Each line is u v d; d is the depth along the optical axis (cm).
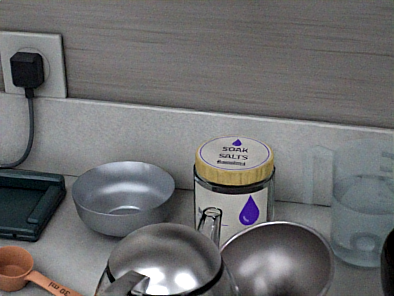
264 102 90.8
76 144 98.4
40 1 91.5
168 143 95.1
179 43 89.8
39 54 93.3
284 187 94.1
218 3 86.4
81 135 97.6
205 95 92.2
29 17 92.8
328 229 89.8
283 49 87.1
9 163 102.5
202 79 91.3
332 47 85.6
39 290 80.3
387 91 86.5
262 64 88.6
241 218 82.0
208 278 53.4
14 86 96.9
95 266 83.9
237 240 71.8
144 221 85.1
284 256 72.3
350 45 85.0
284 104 90.3
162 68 91.8
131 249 54.3
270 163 81.6
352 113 88.7
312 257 70.6
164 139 95.0
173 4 87.7
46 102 96.5
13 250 81.6
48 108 96.9
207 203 82.4
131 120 94.8
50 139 99.0
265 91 90.1
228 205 81.3
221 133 92.7
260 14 85.8
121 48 91.9
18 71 92.9
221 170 80.0
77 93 96.3
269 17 85.7
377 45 84.3
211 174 80.9
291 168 92.7
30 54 93.0
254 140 85.7
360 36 84.2
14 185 96.2
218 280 54.2
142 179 94.4
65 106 96.1
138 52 91.6
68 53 93.9
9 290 79.7
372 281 81.1
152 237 54.5
